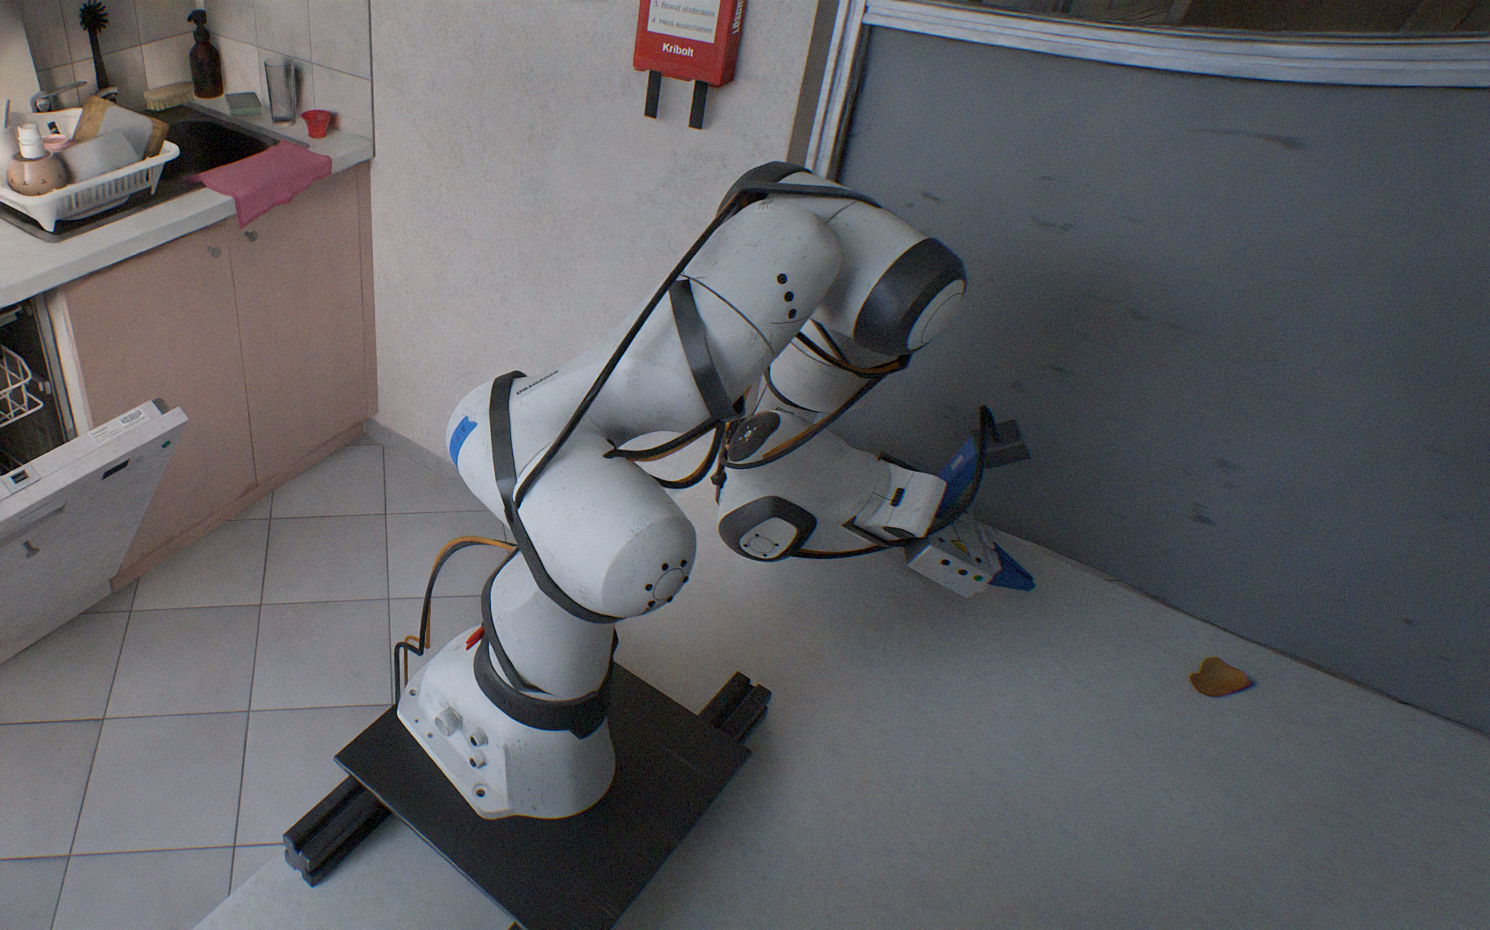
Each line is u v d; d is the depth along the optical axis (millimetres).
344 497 2823
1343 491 1142
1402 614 1167
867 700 1177
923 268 869
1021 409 1318
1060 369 1268
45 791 2110
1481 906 1039
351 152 2484
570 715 954
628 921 978
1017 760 1115
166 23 2735
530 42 2107
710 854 1030
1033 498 1355
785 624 1269
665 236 2073
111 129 2353
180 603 2516
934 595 1306
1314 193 1061
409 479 2881
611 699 1123
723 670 1213
